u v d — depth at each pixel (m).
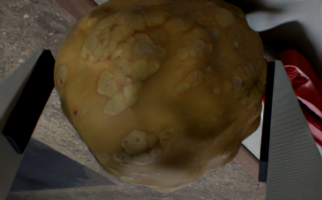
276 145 0.102
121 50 0.114
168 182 0.129
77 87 0.120
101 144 0.120
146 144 0.114
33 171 3.239
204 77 0.117
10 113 0.123
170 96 0.115
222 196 3.080
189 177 0.131
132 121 0.114
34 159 3.001
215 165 0.139
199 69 0.117
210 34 0.123
